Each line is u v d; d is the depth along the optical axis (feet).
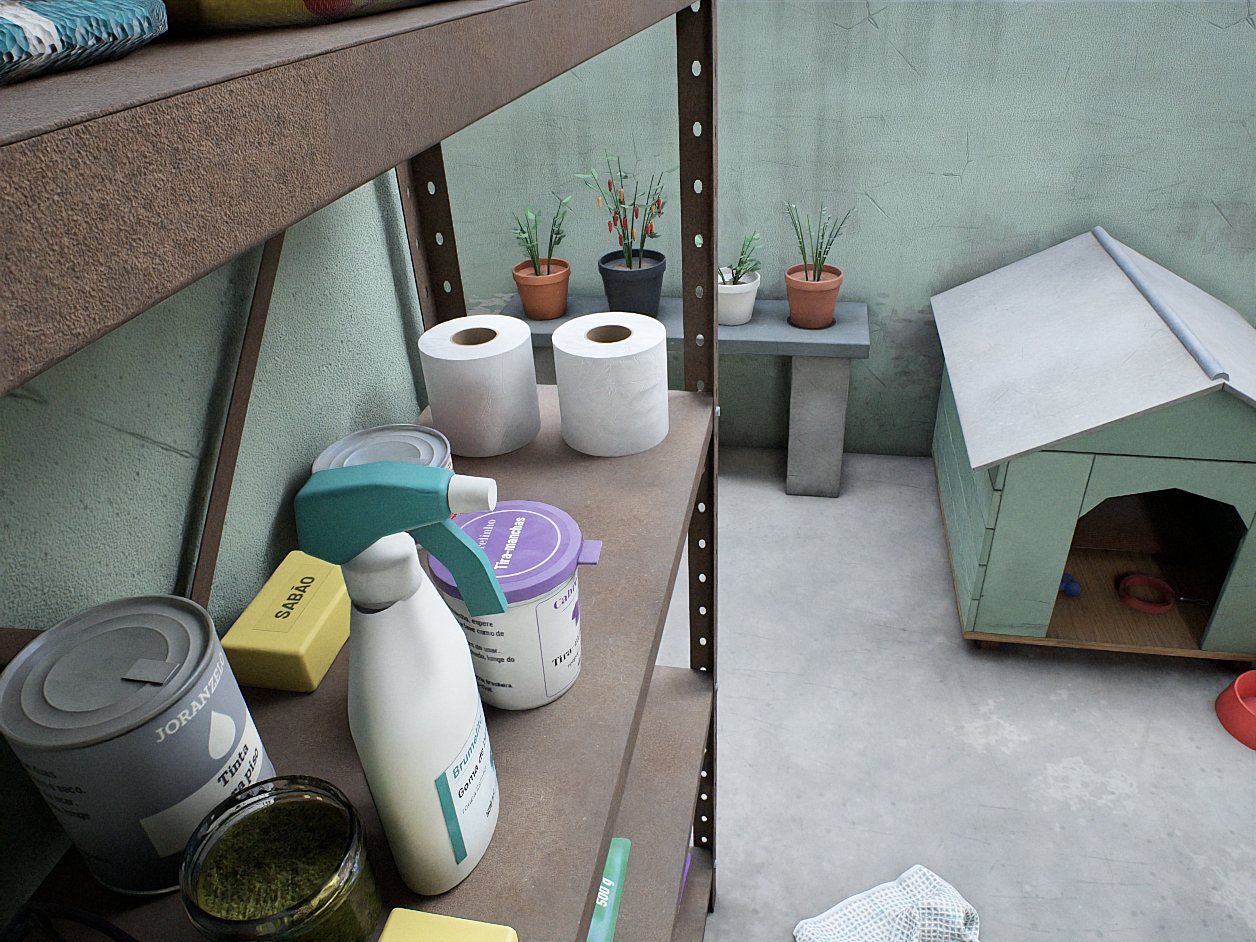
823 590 6.563
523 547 1.699
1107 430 4.863
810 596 6.513
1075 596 6.031
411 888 1.440
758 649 6.067
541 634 1.693
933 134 6.613
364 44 0.578
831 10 6.300
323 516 1.158
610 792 1.612
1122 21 5.954
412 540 1.248
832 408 7.148
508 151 7.335
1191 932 4.165
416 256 2.835
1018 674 5.726
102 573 1.697
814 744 5.336
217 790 1.449
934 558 6.816
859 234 7.131
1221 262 6.663
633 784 3.194
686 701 3.527
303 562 2.058
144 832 1.381
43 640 1.466
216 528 1.943
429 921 1.280
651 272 6.973
